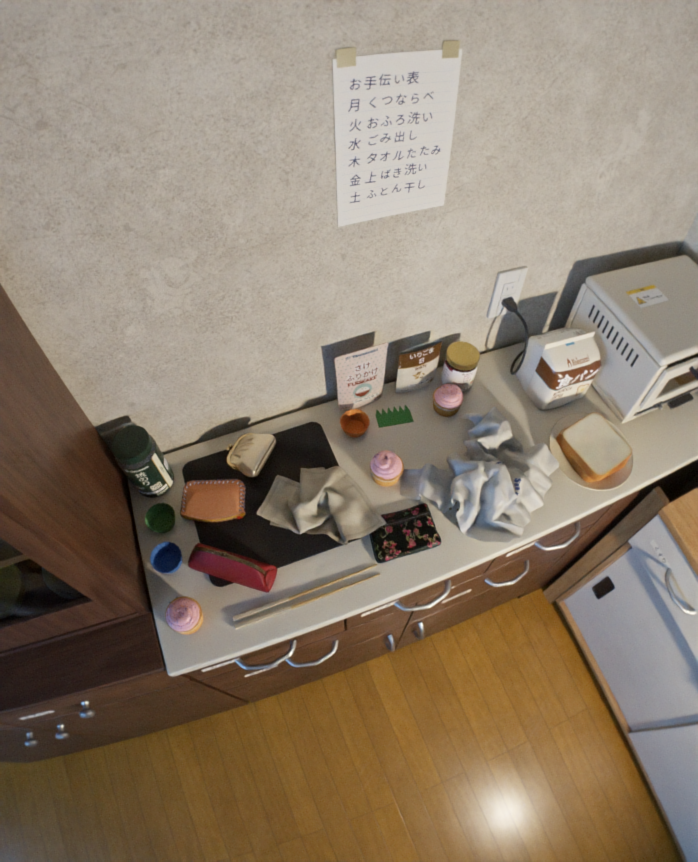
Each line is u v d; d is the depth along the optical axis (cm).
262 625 80.8
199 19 42.8
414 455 97.6
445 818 127.3
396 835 125.4
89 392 80.2
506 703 145.3
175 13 41.4
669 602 99.5
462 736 140.7
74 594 76.2
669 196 89.4
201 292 73.3
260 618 80.8
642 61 61.0
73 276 62.5
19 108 42.8
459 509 91.0
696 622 91.7
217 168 58.4
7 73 39.2
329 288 81.9
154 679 81.6
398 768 136.5
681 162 82.0
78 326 69.2
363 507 91.5
